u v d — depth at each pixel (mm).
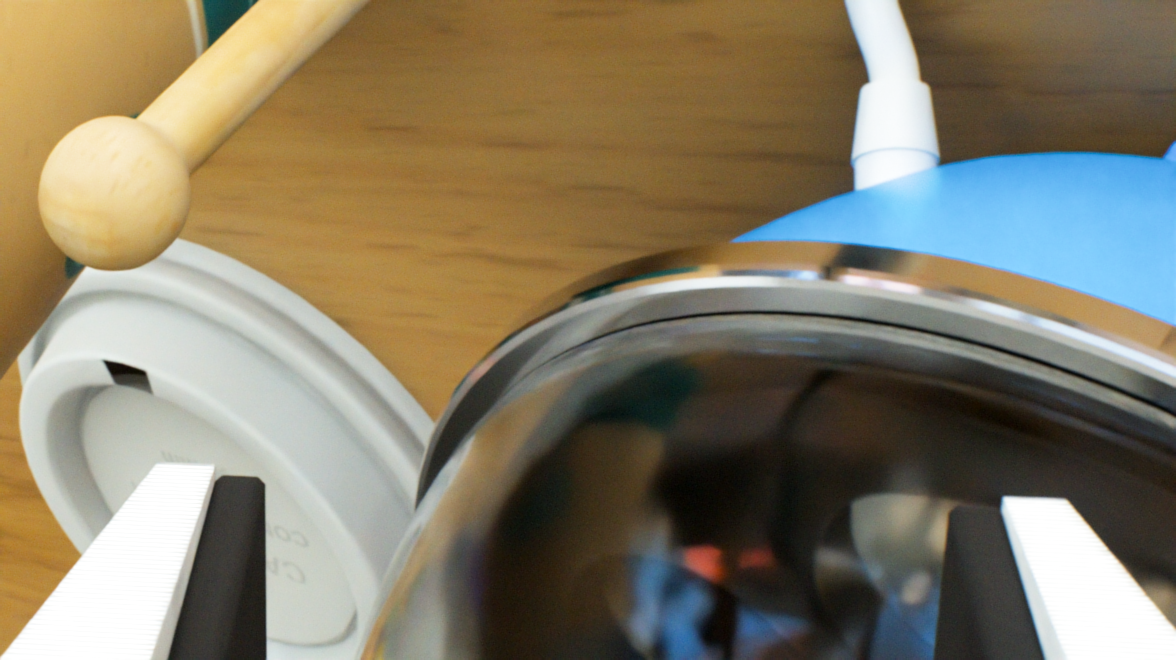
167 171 221
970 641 99
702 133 337
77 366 433
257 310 414
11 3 276
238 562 102
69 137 222
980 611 98
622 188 352
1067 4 290
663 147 343
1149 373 232
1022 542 101
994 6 296
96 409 449
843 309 251
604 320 273
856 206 277
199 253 422
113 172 219
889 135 295
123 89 290
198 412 419
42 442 457
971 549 102
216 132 228
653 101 338
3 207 276
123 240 220
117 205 219
